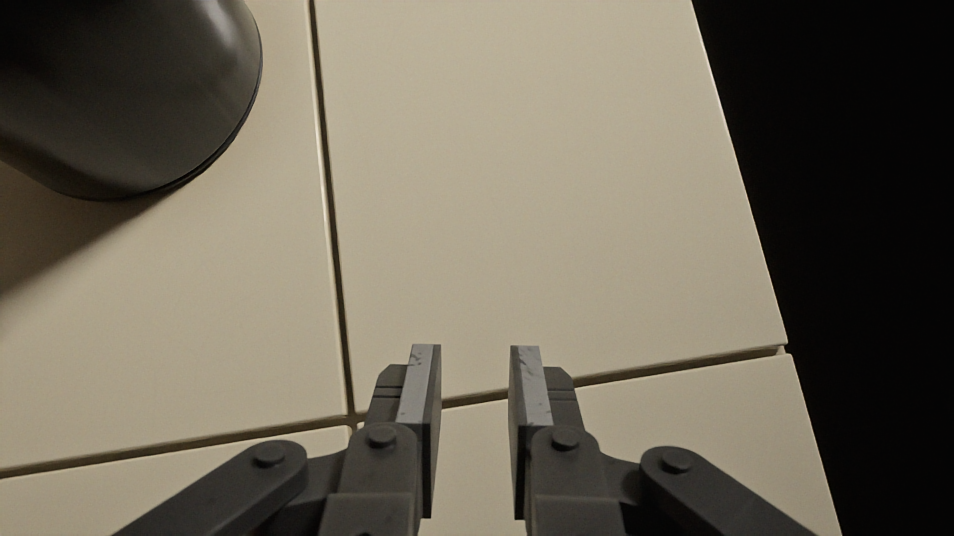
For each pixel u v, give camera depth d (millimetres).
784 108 1184
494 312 256
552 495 100
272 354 256
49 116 211
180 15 222
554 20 289
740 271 255
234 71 262
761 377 244
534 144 274
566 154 272
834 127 1169
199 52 237
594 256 260
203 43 238
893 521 994
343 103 283
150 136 242
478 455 242
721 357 254
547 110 278
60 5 182
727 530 99
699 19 1241
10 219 277
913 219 1118
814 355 1066
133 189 266
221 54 250
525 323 254
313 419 249
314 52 299
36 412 255
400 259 263
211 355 257
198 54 237
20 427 253
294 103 285
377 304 259
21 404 256
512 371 150
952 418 1029
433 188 271
